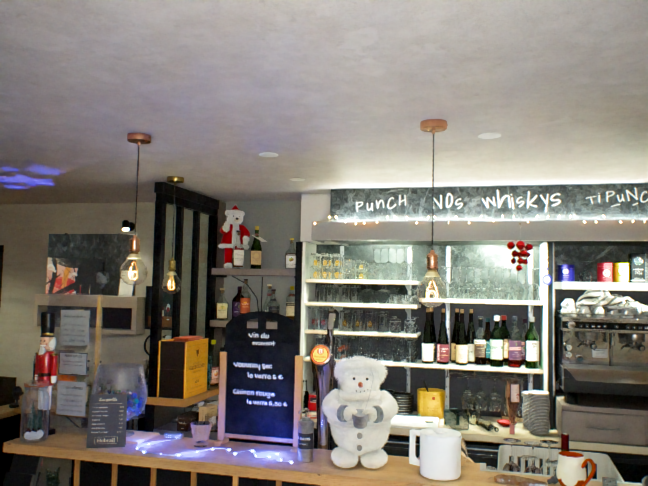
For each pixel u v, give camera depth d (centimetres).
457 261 422.1
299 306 418.2
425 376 422.2
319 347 263.6
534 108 213.7
